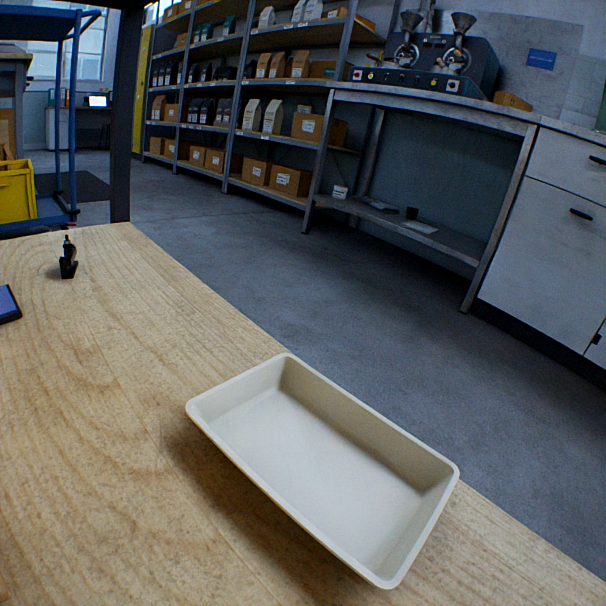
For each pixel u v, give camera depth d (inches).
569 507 22.48
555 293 42.69
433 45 52.52
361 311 48.56
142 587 6.92
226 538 8.79
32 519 7.46
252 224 77.81
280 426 13.05
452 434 29.54
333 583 8.05
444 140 68.73
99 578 6.76
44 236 25.36
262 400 14.13
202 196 96.62
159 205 80.71
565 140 35.68
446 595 7.84
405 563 7.63
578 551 18.55
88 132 196.42
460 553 9.14
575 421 33.61
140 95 137.01
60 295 18.04
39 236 25.20
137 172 121.93
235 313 20.10
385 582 7.12
